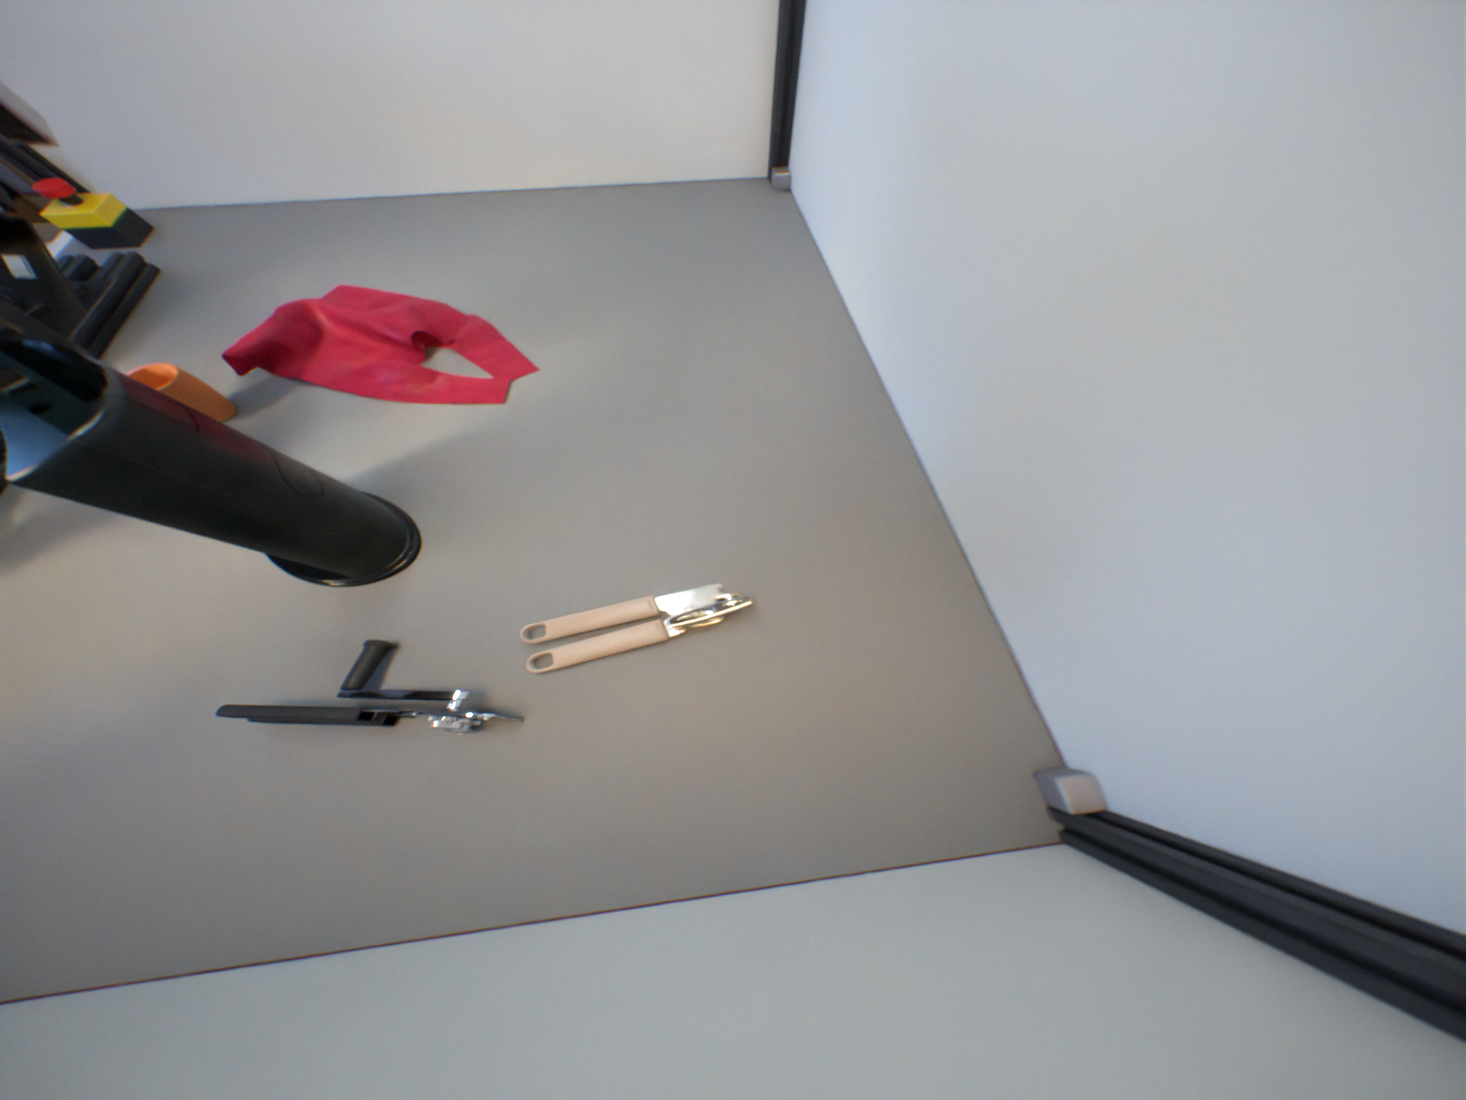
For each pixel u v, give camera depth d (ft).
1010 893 0.858
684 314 1.946
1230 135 0.597
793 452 1.587
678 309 1.962
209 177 2.222
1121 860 0.878
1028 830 1.053
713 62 2.028
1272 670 0.656
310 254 2.140
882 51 1.358
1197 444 0.701
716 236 2.237
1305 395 0.570
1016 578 1.178
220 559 1.373
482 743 1.134
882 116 1.421
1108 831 0.900
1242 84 0.577
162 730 1.143
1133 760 0.920
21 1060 0.720
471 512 1.459
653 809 1.068
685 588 1.338
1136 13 0.680
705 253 2.166
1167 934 0.691
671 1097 0.518
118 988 0.905
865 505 1.482
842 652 1.250
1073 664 1.035
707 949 0.796
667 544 1.408
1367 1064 0.460
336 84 1.953
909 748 1.135
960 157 1.108
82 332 1.716
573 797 1.079
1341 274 0.522
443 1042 0.648
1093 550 0.926
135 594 1.317
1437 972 0.478
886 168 1.452
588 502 1.481
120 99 1.920
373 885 0.996
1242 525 0.661
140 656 1.231
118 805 1.065
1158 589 0.804
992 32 0.947
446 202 2.373
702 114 2.209
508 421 1.647
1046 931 0.733
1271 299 0.586
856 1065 0.530
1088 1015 0.561
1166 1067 0.483
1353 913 0.585
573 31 1.882
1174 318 0.702
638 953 0.809
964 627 1.286
